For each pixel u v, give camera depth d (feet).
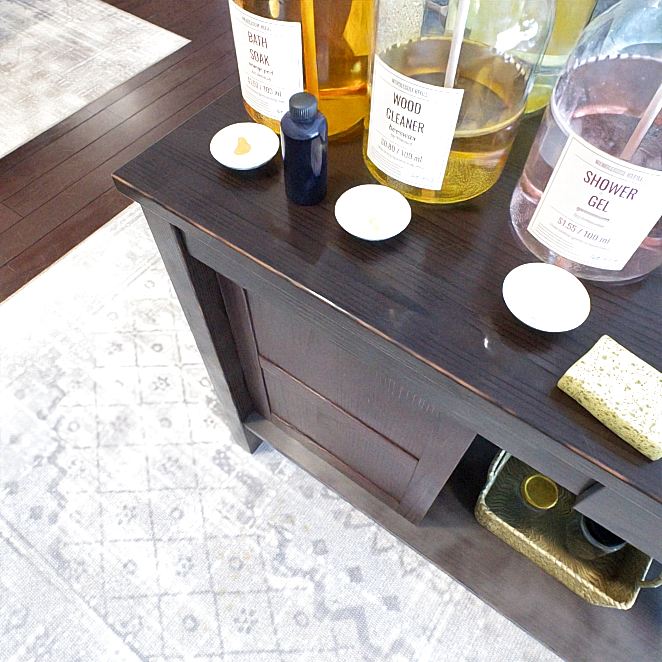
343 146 2.093
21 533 4.055
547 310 1.637
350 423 2.847
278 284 1.790
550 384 1.519
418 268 1.753
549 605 3.198
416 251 1.794
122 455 4.395
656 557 1.586
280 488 4.250
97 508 4.159
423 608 3.786
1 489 4.238
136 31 8.024
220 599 3.813
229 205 1.911
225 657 3.618
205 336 2.856
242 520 4.114
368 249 1.798
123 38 7.915
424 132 1.619
